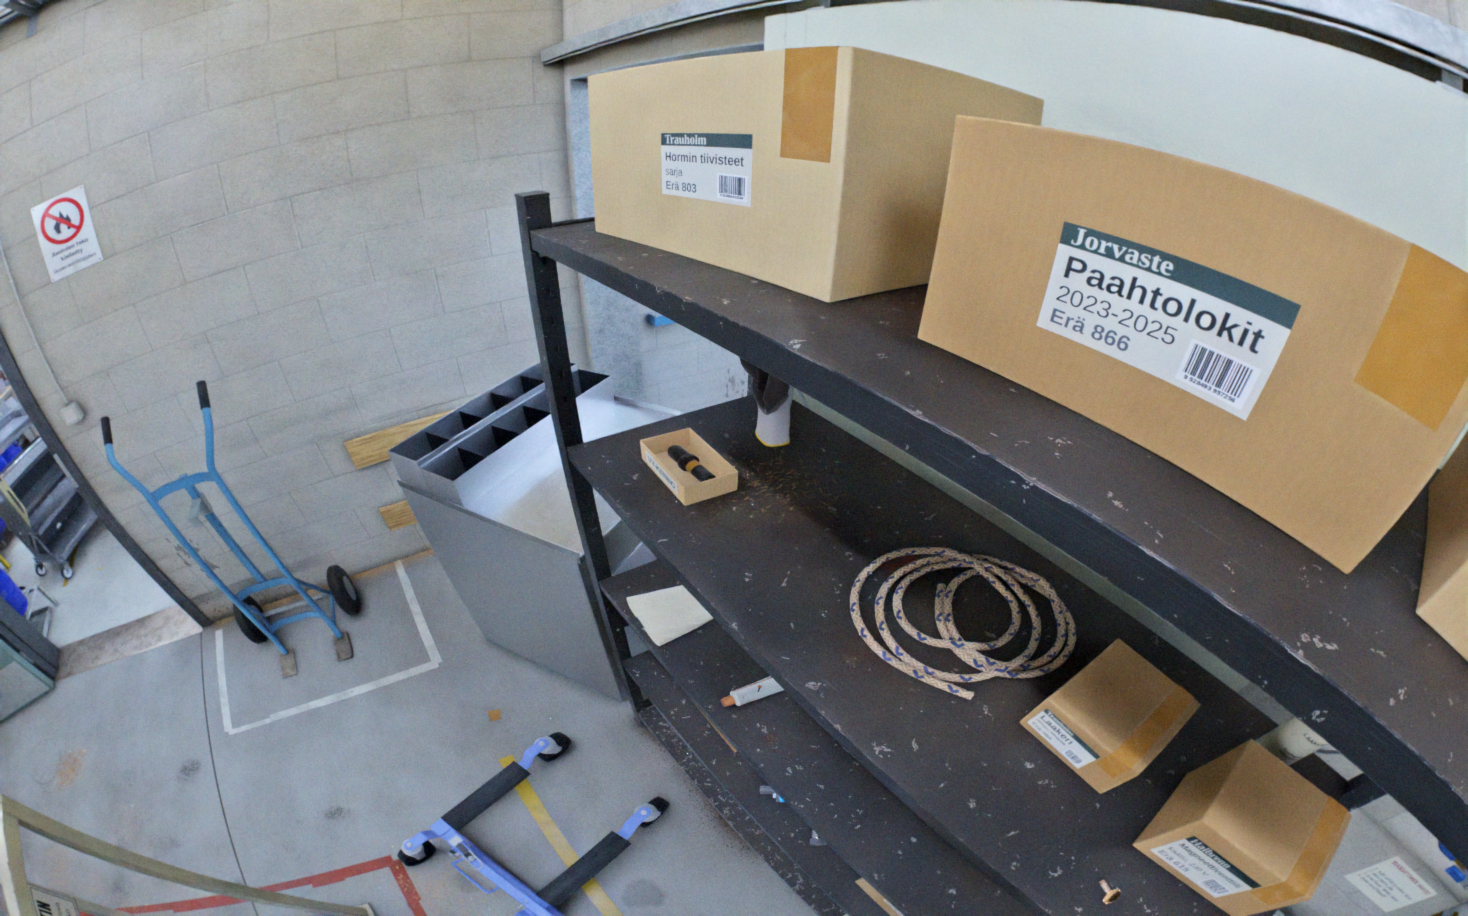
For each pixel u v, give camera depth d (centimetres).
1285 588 17.3
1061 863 36.2
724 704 90.5
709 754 119.3
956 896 60.3
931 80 32.8
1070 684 47.0
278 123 110.6
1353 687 12.5
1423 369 12.0
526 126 154.9
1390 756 10.1
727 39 89.2
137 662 164.9
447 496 138.3
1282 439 19.2
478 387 209.6
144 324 120.7
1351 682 12.7
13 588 144.2
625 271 48.2
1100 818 39.6
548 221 66.1
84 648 161.3
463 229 168.1
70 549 198.2
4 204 63.0
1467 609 11.6
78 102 62.0
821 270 40.4
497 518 135.7
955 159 27.4
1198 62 32.1
